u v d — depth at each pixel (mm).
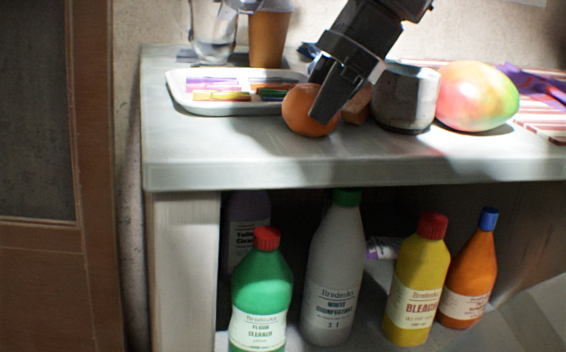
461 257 807
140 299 1226
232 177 480
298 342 786
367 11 477
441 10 1102
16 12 806
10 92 864
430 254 725
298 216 1167
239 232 864
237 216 851
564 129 664
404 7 478
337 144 532
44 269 1017
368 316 859
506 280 872
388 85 561
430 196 1117
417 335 782
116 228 983
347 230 706
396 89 554
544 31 1191
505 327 388
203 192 513
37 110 881
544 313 319
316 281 739
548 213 771
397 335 783
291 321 832
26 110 880
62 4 807
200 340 593
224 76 718
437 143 568
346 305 747
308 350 772
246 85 709
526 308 343
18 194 948
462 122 583
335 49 482
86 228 972
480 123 580
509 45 1183
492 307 905
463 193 998
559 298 307
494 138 609
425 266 725
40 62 845
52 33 826
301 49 995
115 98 1009
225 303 859
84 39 822
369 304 890
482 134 619
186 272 548
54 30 824
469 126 586
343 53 478
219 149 490
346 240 708
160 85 689
